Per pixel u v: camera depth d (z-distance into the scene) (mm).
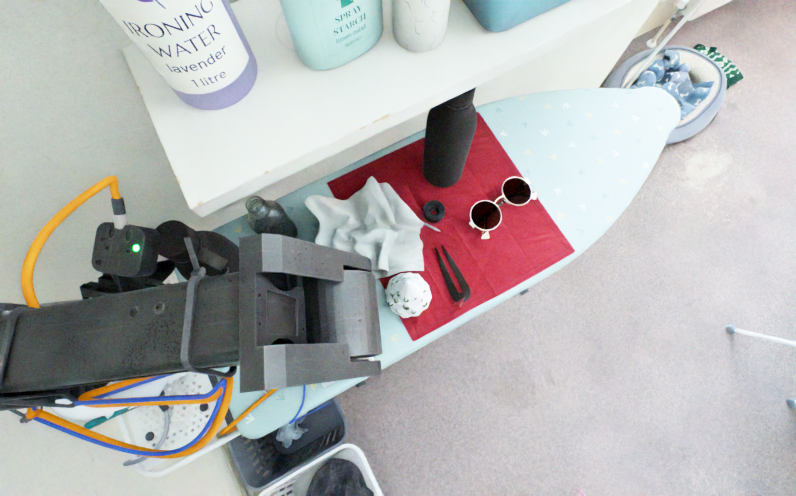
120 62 406
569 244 703
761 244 1602
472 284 684
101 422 489
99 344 244
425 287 624
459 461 1390
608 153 752
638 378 1464
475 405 1439
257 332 218
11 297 649
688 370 1472
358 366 265
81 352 246
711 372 1470
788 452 1398
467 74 384
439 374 1468
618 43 935
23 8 329
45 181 486
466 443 1406
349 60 384
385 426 1421
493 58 389
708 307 1534
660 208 1644
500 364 1478
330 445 1199
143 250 377
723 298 1544
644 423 1423
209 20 297
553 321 1520
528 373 1469
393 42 395
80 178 509
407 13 349
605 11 405
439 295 679
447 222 714
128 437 642
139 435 641
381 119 373
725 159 1704
